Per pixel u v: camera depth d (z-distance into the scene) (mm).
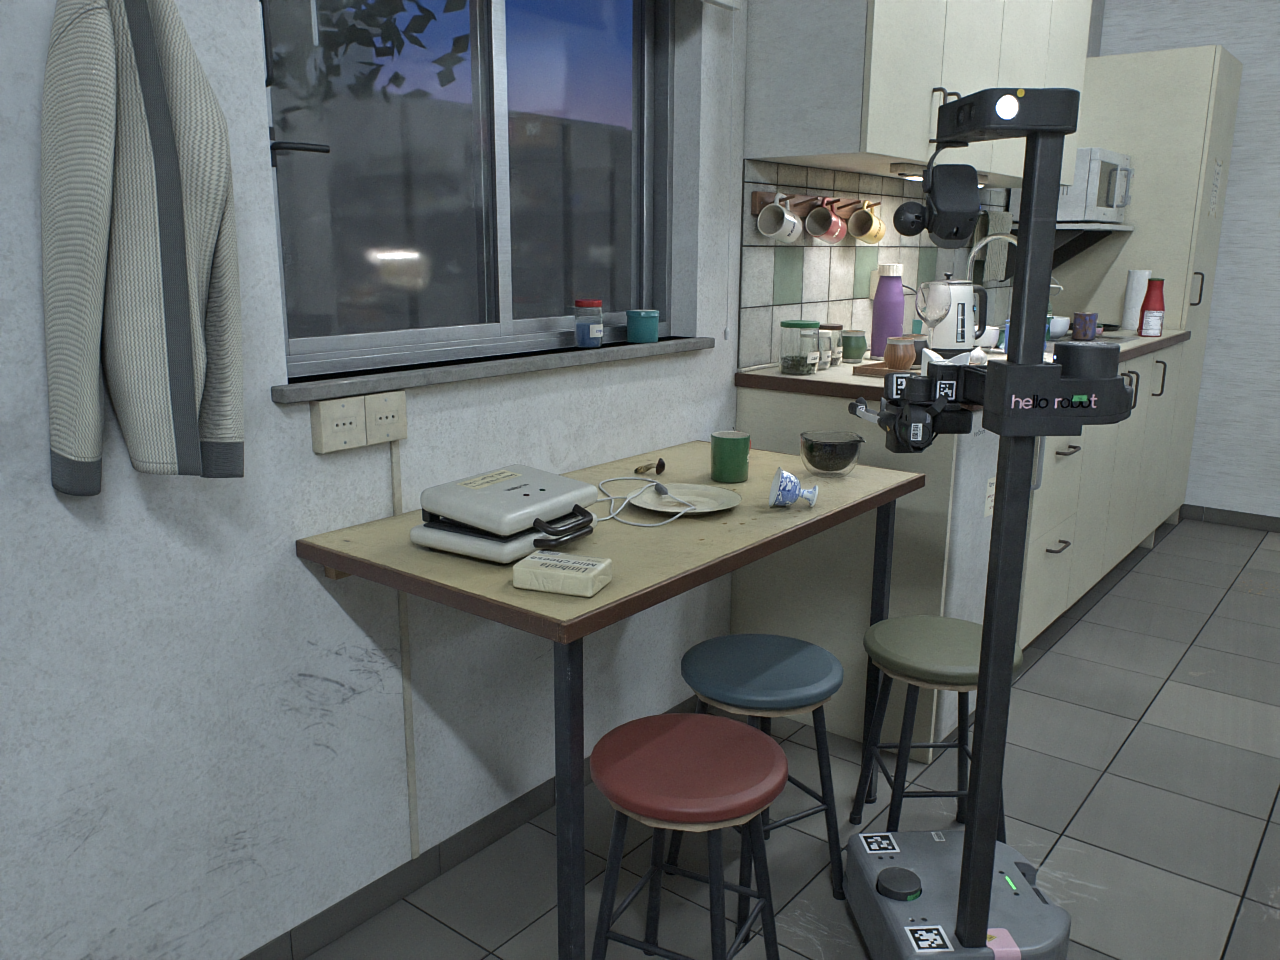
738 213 2480
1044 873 2017
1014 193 3830
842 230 2697
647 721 1629
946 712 2449
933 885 1715
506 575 1458
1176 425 4132
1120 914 1895
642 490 1883
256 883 1665
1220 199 4159
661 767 1486
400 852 1908
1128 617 3417
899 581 2398
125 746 1455
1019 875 1744
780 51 2347
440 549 1544
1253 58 4197
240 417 1374
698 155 2324
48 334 1259
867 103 2241
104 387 1359
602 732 2354
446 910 1893
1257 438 4430
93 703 1410
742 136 2445
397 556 1543
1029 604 2846
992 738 1484
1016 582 1430
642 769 1480
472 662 1984
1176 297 3977
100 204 1186
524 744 2143
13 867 1358
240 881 1640
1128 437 3495
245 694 1597
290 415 1587
